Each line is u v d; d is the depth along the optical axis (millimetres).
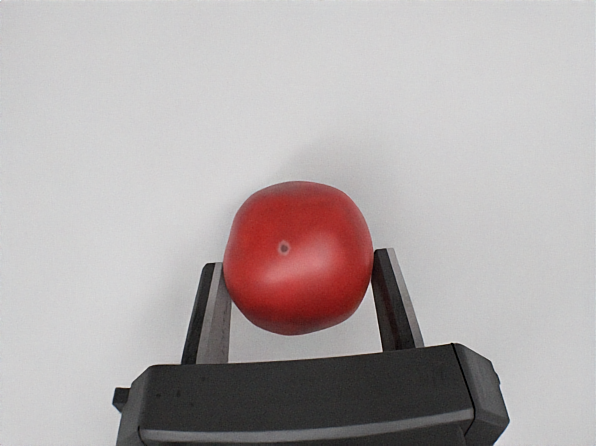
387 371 112
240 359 263
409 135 249
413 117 248
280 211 151
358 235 154
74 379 275
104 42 262
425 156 248
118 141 264
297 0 251
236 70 256
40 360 277
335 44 250
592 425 244
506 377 249
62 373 275
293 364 117
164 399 110
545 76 239
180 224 262
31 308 275
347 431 101
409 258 252
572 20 235
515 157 244
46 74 267
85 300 271
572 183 241
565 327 244
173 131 260
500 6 239
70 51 265
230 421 104
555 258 244
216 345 151
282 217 150
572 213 241
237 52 255
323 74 251
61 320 273
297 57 252
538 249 244
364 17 248
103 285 269
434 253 250
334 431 101
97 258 268
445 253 250
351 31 249
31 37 268
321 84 252
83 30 264
